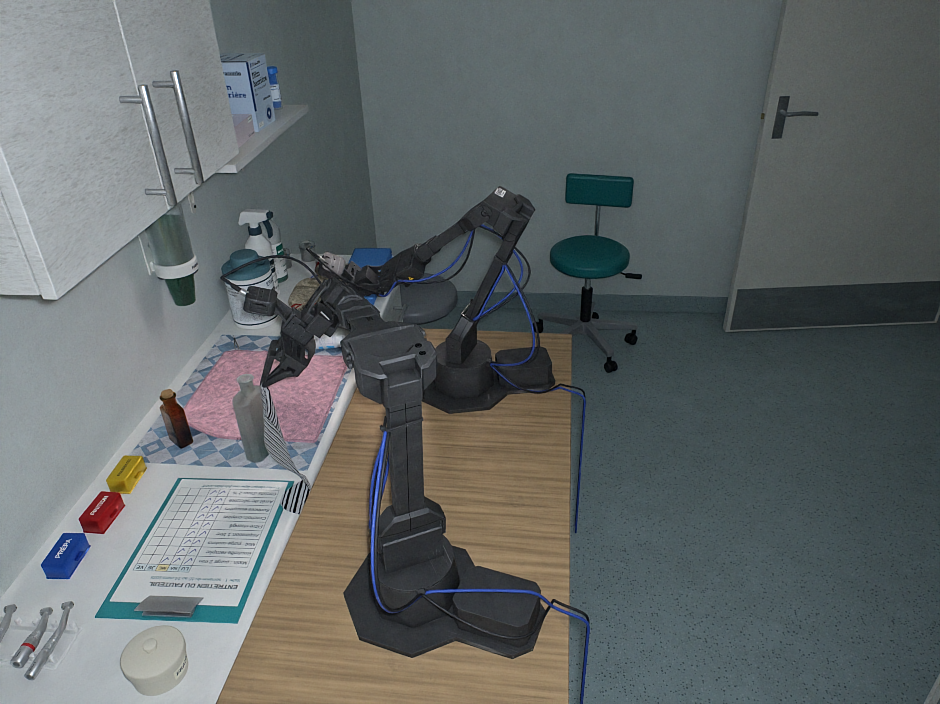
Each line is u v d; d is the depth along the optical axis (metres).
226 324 1.909
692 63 3.058
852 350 3.328
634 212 3.431
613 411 2.986
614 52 3.066
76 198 0.877
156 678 0.988
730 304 3.403
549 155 3.328
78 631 1.102
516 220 1.283
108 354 1.434
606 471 2.677
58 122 0.841
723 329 3.520
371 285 1.496
